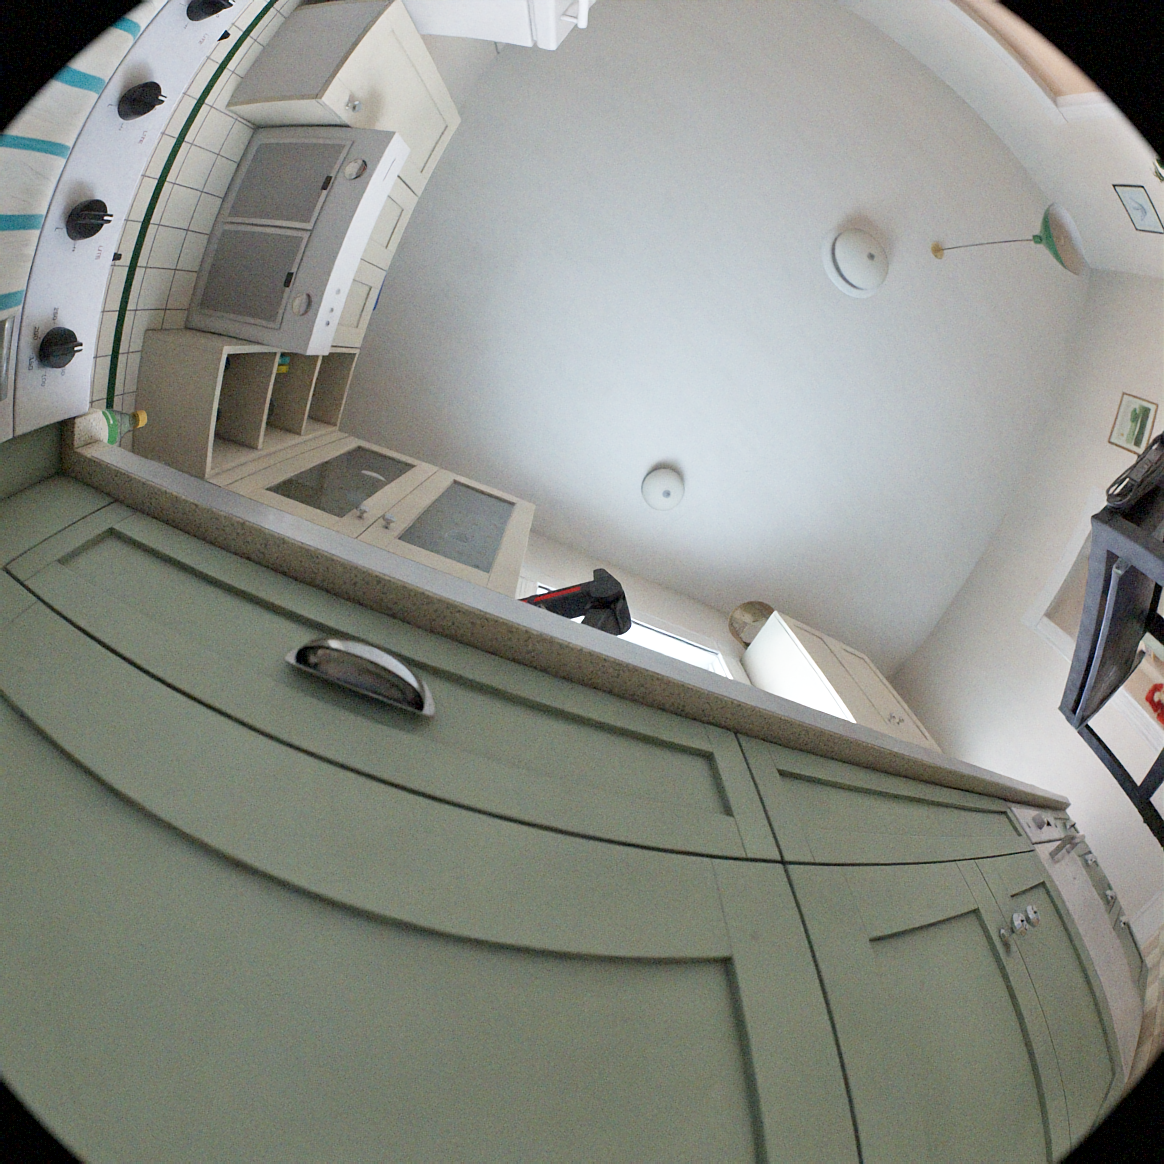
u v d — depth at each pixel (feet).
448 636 1.104
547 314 5.735
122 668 0.543
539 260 5.293
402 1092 0.296
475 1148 0.253
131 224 1.167
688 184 4.570
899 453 6.647
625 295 5.582
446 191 4.607
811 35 2.239
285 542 0.962
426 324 5.733
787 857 0.889
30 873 0.203
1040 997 0.490
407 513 3.653
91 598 0.591
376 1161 0.191
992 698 6.497
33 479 0.646
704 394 6.345
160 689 0.569
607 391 6.352
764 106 3.559
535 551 6.879
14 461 0.536
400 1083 0.307
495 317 5.736
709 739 1.192
